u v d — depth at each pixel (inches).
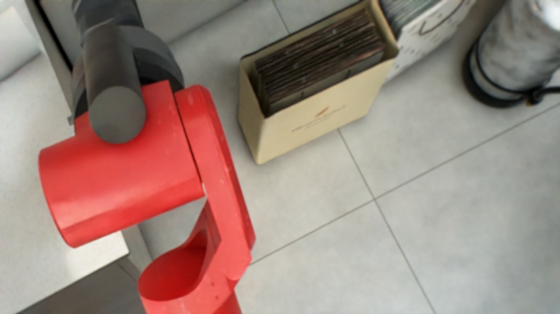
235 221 17.81
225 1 76.46
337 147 74.53
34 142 40.01
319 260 72.49
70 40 68.38
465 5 67.20
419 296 70.69
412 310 70.51
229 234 17.93
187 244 20.53
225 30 78.58
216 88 77.41
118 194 17.37
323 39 61.66
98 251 38.33
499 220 71.22
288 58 62.18
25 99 40.58
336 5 77.57
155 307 18.98
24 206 39.34
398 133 74.06
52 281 38.32
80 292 44.50
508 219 71.14
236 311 19.60
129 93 16.11
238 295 72.78
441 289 70.58
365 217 72.79
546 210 70.90
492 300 69.86
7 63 39.70
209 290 18.48
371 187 73.31
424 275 71.02
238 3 78.34
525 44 62.00
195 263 19.67
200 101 17.30
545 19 58.94
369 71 61.85
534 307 69.32
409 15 62.81
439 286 70.66
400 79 75.14
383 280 71.38
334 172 74.06
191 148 17.40
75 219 17.56
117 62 17.06
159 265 20.33
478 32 75.12
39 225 39.02
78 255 38.43
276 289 72.44
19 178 39.70
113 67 16.80
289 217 73.71
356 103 69.39
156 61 19.76
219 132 17.13
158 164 17.19
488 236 71.04
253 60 64.03
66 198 17.40
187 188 17.54
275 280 72.63
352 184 73.60
